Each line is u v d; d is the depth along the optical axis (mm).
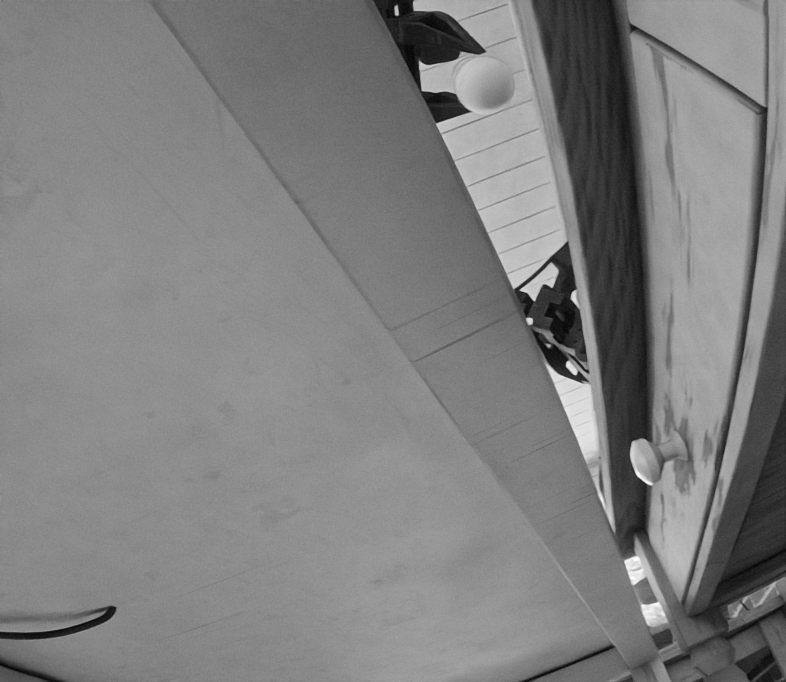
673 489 469
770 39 151
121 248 175
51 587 306
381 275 156
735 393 293
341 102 121
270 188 173
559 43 252
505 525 355
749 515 437
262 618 382
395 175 137
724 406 305
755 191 199
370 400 248
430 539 346
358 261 151
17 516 254
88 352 199
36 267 171
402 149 132
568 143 291
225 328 206
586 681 664
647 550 641
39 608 323
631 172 311
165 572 315
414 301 164
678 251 291
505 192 2516
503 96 472
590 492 268
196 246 181
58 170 152
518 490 250
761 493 410
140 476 251
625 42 247
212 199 171
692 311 303
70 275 176
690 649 570
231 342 211
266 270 193
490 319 175
